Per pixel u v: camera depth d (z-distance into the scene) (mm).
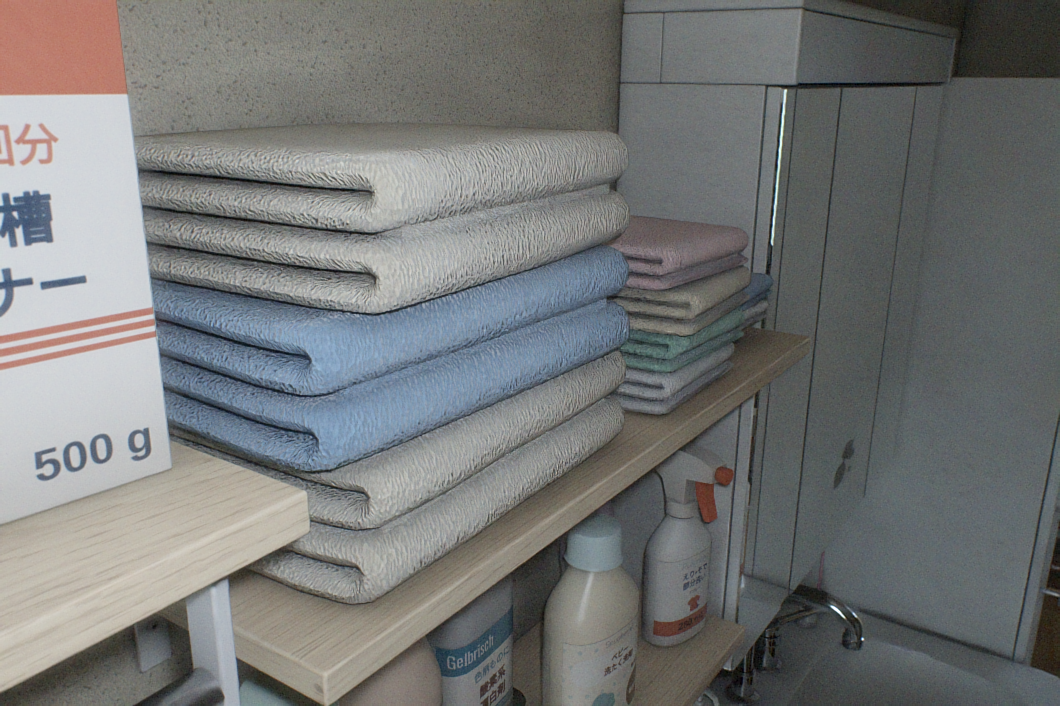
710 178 937
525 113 842
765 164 901
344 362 392
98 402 320
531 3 820
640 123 967
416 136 476
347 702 646
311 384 390
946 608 1679
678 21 916
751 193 916
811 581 1824
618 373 603
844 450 1337
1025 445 1535
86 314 311
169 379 448
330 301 394
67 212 299
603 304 574
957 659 1619
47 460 311
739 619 1053
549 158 479
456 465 459
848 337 1241
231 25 568
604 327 561
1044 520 1547
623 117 977
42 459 309
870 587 1755
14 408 299
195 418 441
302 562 444
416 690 660
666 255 651
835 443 1285
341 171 378
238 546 309
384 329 411
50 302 301
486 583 481
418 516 455
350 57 653
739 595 1040
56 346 305
